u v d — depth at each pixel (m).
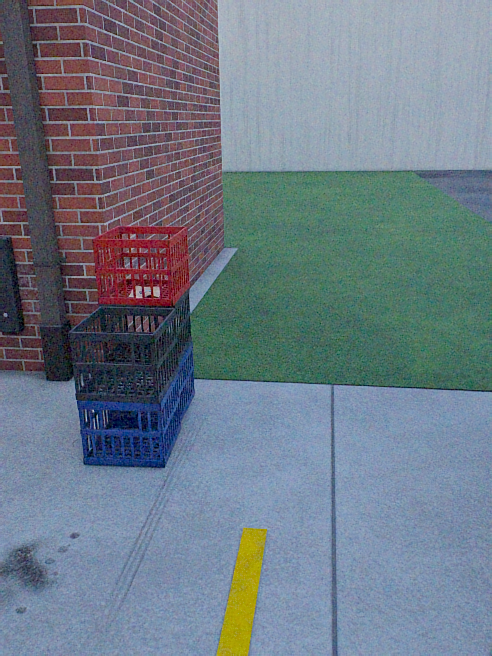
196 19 4.883
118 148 3.168
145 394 2.283
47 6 2.706
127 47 3.271
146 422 2.692
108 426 2.681
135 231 2.785
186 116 4.632
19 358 3.307
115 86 3.103
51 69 2.791
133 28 3.361
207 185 5.501
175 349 2.561
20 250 3.100
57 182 2.959
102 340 2.232
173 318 2.468
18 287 3.154
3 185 3.000
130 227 2.782
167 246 2.455
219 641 1.592
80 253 3.063
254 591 1.755
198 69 5.002
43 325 3.111
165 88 4.030
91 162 2.905
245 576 1.812
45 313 3.101
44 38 2.751
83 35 2.725
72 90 2.808
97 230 3.011
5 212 3.044
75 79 2.791
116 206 3.160
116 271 2.520
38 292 3.068
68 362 3.191
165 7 3.984
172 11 4.157
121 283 2.840
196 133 4.991
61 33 2.735
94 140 2.869
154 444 2.542
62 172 2.939
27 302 3.191
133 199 3.430
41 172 2.864
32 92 2.763
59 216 3.014
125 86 3.253
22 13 2.665
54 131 2.880
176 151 4.359
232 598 1.731
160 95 3.917
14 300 3.124
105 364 2.263
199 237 5.221
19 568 1.864
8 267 3.065
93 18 2.804
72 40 2.738
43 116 2.864
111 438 2.365
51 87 2.816
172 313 2.449
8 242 3.045
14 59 2.714
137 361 2.643
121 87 3.191
